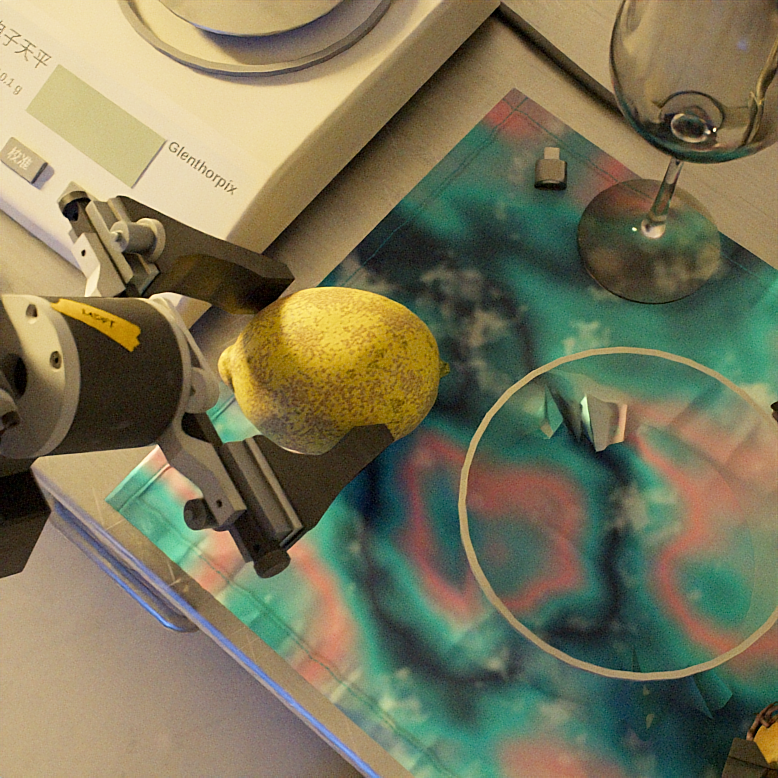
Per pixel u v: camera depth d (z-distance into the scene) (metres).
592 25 0.675
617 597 0.552
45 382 0.415
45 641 1.366
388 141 0.648
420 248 0.622
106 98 0.597
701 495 0.570
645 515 0.567
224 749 1.319
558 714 0.533
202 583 0.557
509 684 0.538
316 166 0.600
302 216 0.631
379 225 0.628
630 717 0.528
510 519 0.566
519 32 0.671
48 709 1.338
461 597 0.553
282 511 0.453
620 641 0.545
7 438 0.429
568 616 0.549
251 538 0.449
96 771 1.312
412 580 0.556
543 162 0.631
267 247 0.624
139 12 0.611
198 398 0.451
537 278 0.615
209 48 0.602
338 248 0.624
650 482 0.573
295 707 0.538
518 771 0.524
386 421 0.531
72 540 0.687
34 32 0.611
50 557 1.403
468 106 0.656
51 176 0.598
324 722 0.534
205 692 1.343
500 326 0.605
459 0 0.619
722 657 0.466
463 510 0.490
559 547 0.561
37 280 0.619
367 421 0.527
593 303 0.609
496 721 0.532
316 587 0.555
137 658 1.358
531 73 0.663
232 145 0.580
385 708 0.535
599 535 0.564
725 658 0.466
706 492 0.571
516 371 0.595
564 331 0.603
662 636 0.545
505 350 0.600
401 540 0.563
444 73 0.664
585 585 0.555
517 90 0.658
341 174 0.640
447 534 0.564
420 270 0.617
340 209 0.632
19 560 0.470
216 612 0.553
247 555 0.453
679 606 0.550
